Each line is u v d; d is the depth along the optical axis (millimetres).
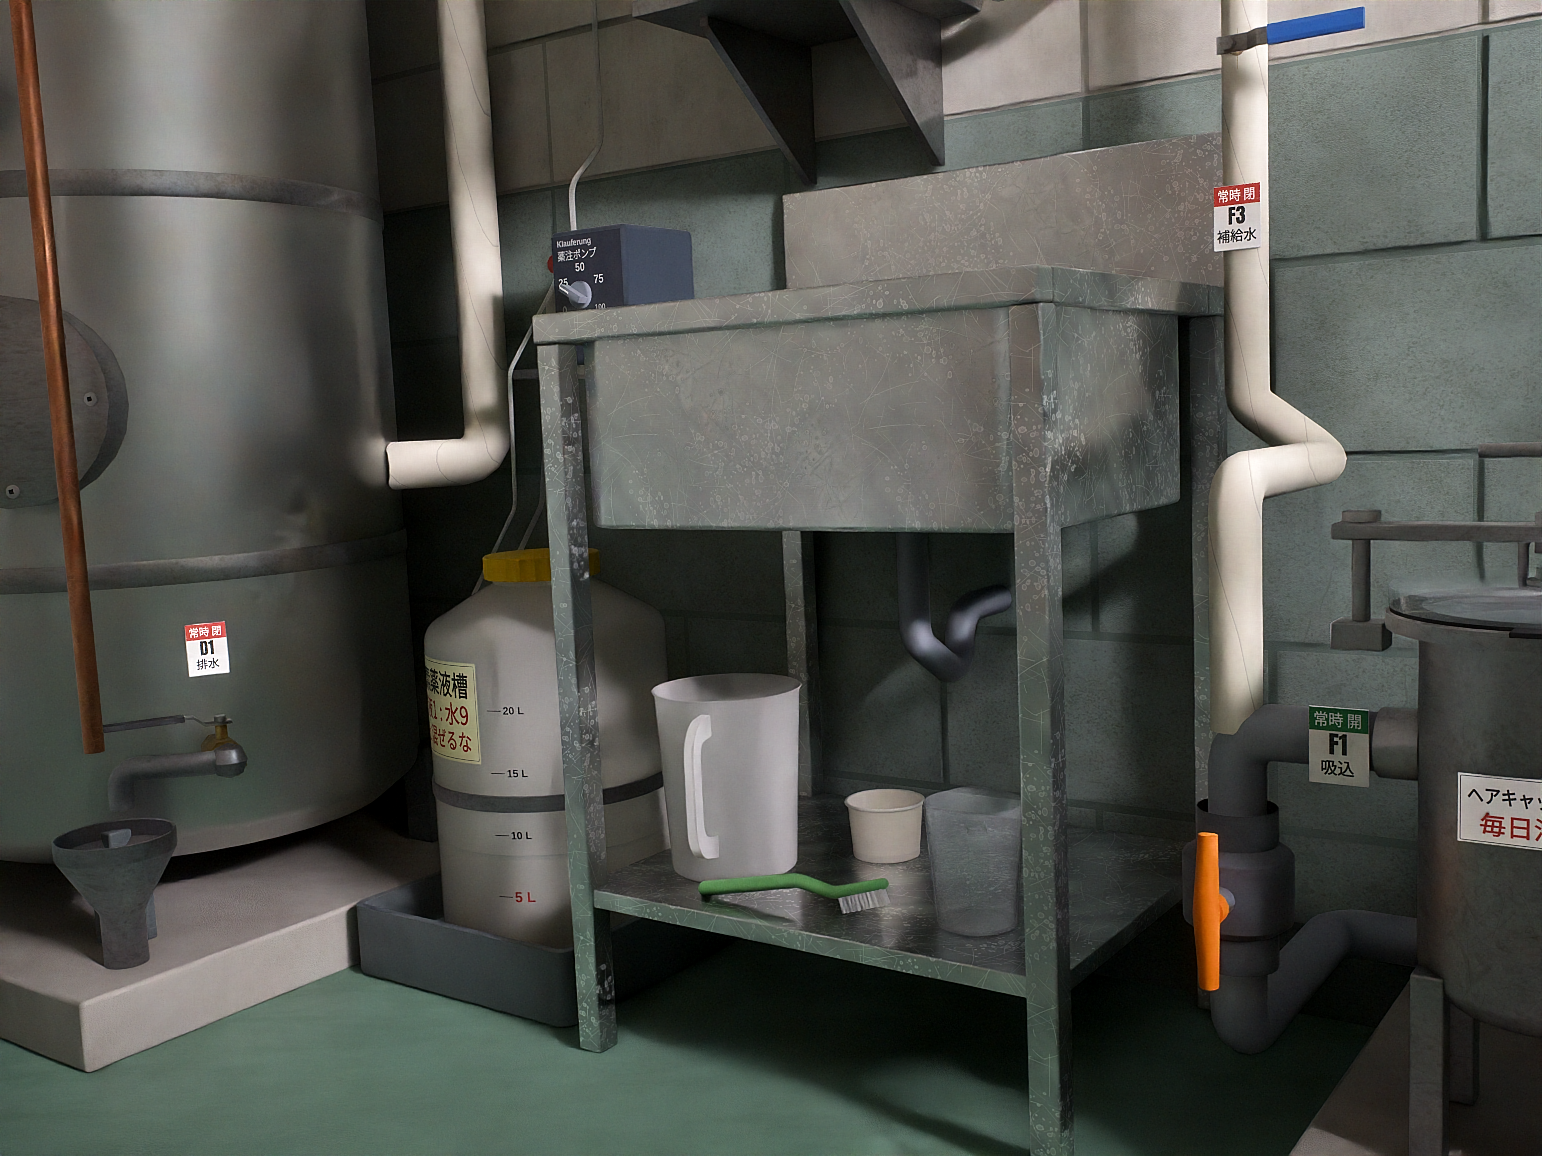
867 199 1792
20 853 1809
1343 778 1177
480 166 2053
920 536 1582
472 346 2077
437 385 2279
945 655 1630
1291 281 1531
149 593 1755
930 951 1351
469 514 2272
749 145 1896
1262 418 1469
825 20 1702
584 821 1560
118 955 1680
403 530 2096
